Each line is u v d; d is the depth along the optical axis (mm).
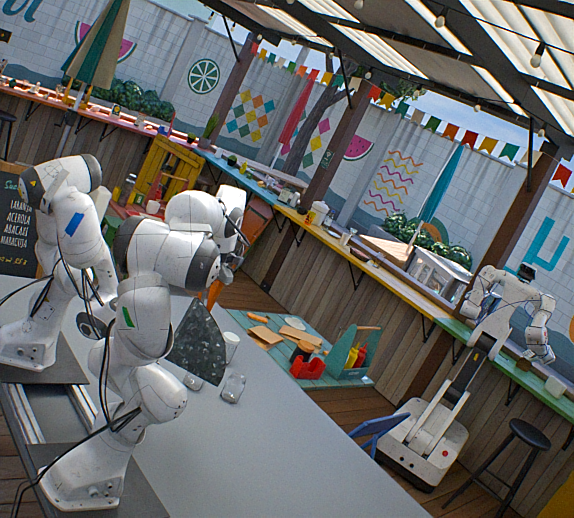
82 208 1288
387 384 4752
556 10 2067
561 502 3153
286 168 11387
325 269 5424
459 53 3730
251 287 5893
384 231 10820
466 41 2775
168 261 1037
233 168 6415
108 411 1217
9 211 3204
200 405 1935
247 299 5511
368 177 11995
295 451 1928
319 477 1838
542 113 3626
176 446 1659
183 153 5124
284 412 2153
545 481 3661
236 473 1667
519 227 4130
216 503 1497
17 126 5509
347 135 5509
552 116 3738
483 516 3549
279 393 2280
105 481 1221
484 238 9927
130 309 1020
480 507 3652
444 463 3448
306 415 2207
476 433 4114
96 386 1749
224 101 6952
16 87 5235
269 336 2873
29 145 5698
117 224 4401
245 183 5815
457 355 4328
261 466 1758
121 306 1035
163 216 4042
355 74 11174
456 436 3694
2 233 3200
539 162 4044
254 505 1560
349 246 5152
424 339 4531
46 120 5683
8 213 3202
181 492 1476
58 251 1522
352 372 2883
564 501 3141
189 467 1594
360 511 1747
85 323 1421
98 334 1429
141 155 6629
